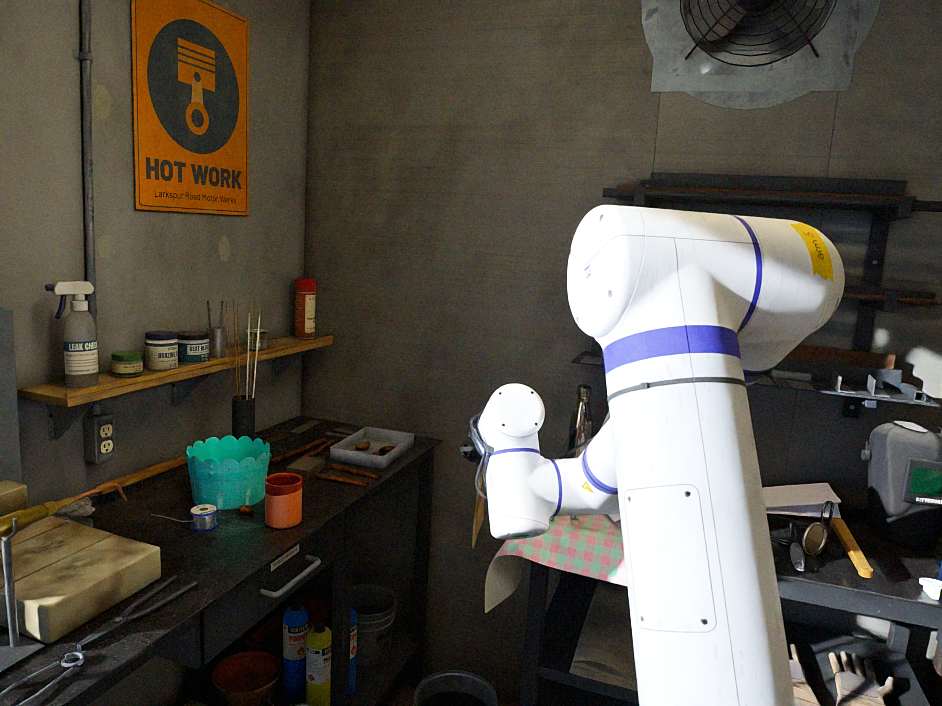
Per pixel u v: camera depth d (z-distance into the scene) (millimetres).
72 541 1158
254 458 1624
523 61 1900
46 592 993
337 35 2090
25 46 1251
